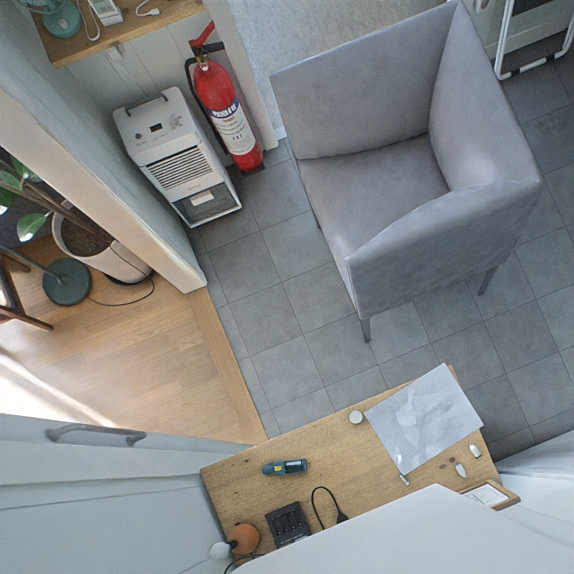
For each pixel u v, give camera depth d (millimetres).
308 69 1125
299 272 1834
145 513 769
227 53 1414
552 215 1841
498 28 1743
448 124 1209
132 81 1390
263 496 1009
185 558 835
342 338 1822
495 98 1115
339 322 1825
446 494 522
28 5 1110
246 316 1827
